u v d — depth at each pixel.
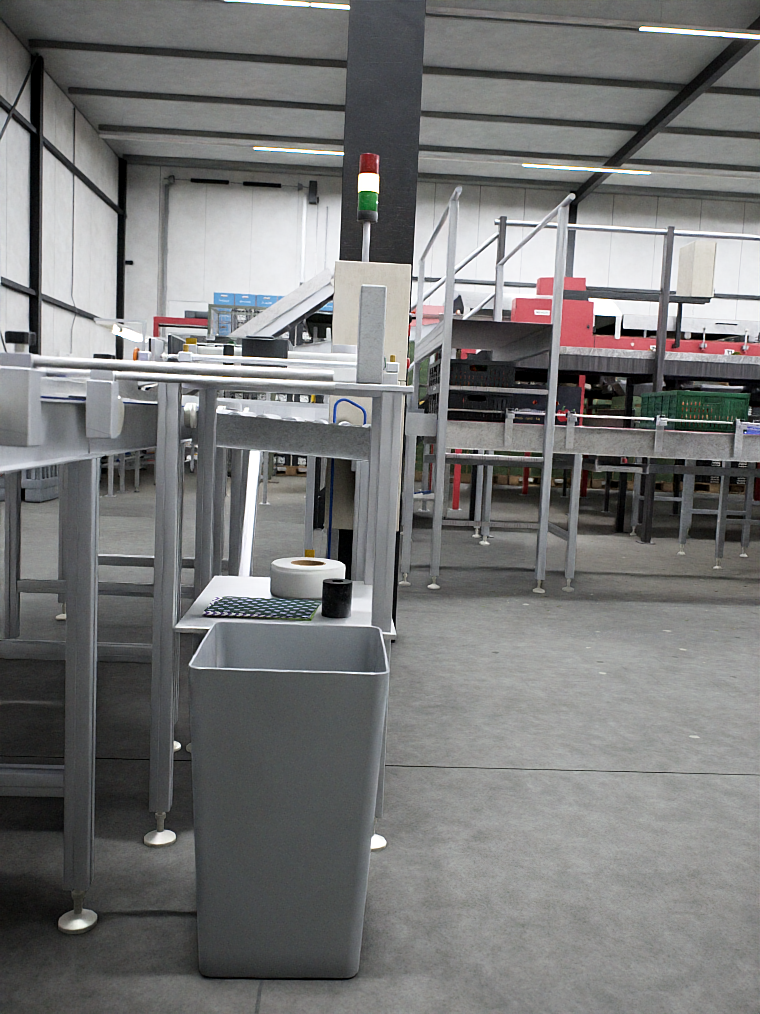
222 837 1.338
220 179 18.903
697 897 1.681
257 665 1.598
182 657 3.142
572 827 1.950
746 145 15.743
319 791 1.334
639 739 2.526
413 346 12.545
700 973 1.445
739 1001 1.378
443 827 1.921
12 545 2.997
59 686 2.756
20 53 12.722
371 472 2.232
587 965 1.452
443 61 12.690
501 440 4.688
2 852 1.727
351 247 3.325
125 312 19.081
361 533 2.367
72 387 1.368
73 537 1.417
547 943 1.509
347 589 1.870
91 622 1.436
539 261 19.418
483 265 19.365
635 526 8.119
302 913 1.363
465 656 3.333
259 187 18.960
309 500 4.379
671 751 2.443
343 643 1.604
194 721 1.313
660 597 4.702
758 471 5.386
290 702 1.311
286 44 12.358
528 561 5.732
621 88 13.125
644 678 3.150
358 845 1.351
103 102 15.074
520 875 1.732
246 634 1.594
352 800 1.339
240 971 1.373
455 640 3.570
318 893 1.359
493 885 1.690
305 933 1.368
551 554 6.094
